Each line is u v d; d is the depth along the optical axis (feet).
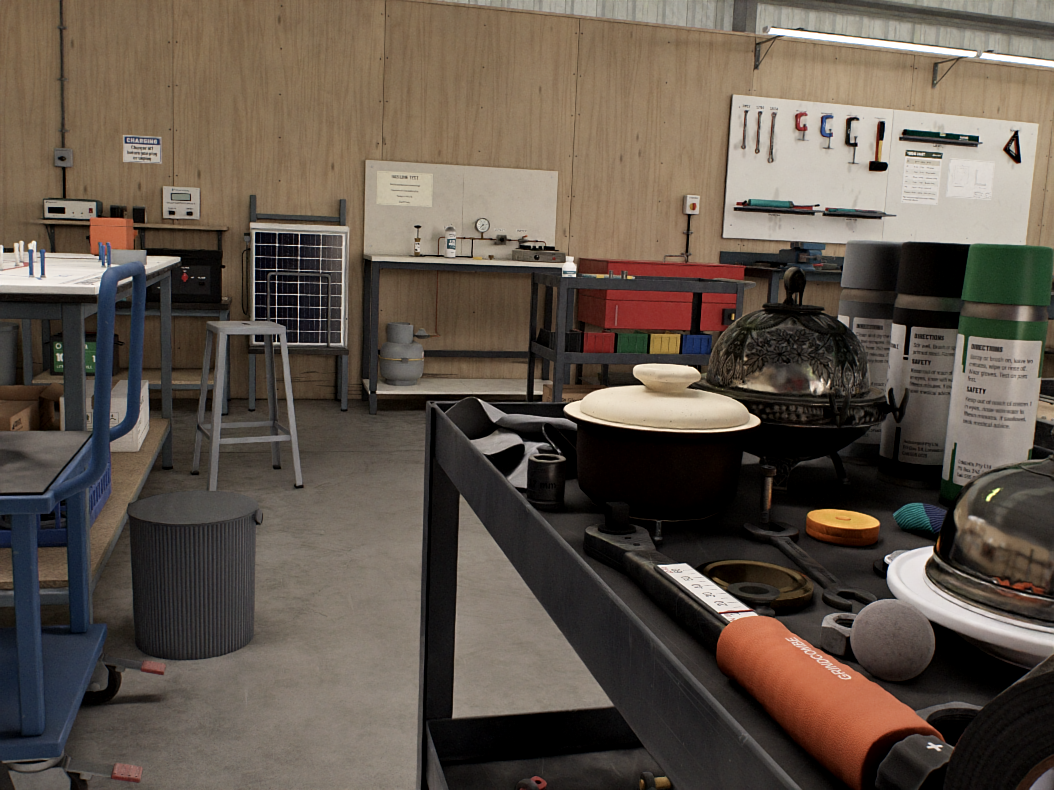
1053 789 0.947
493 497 2.246
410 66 19.765
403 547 11.081
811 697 1.272
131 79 18.558
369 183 19.867
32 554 5.428
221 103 19.018
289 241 18.753
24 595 5.448
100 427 5.448
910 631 1.547
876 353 3.094
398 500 13.012
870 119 22.266
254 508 8.247
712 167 21.662
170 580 7.822
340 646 8.364
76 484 5.467
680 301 19.847
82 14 18.170
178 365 19.613
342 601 9.383
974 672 1.605
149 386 17.838
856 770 1.163
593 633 1.557
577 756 3.367
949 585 1.658
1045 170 23.752
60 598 7.434
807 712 1.267
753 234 22.023
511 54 20.212
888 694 1.256
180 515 7.988
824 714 1.237
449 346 20.887
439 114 20.058
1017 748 0.874
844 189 22.389
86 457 6.432
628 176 21.232
